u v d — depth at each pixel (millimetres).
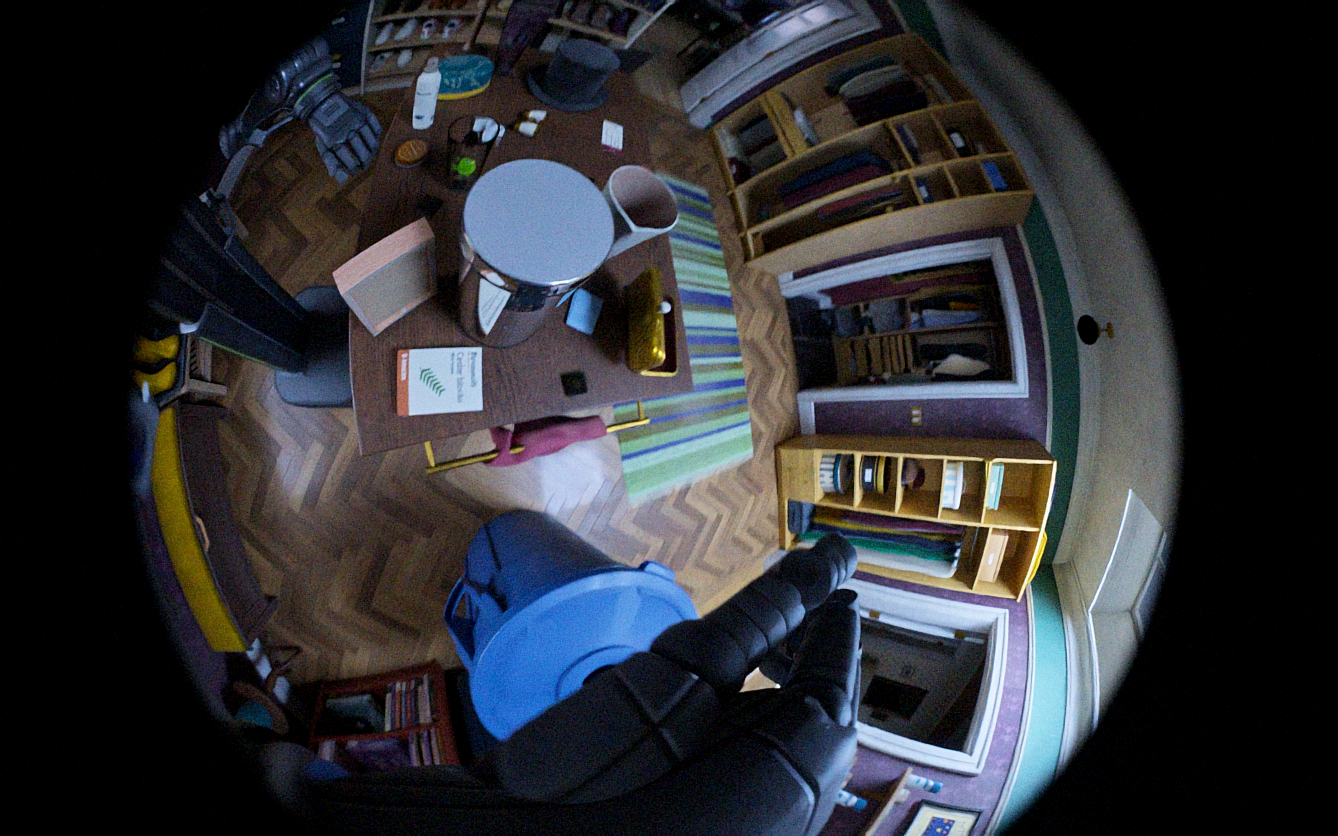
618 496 1640
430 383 383
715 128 2011
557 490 1437
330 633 665
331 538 766
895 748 546
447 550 1110
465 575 961
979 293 1826
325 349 620
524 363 496
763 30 894
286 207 401
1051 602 560
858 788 448
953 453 1365
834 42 647
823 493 2314
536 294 268
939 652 1632
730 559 2226
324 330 608
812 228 2055
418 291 350
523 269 244
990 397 1326
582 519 1515
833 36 587
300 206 467
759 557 2469
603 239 291
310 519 705
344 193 628
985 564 1137
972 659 1281
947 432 1676
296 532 645
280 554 563
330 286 594
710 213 2054
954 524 1446
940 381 1789
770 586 53
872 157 1158
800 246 1906
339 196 615
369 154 137
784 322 2648
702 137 2044
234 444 417
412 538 1015
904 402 1954
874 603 1643
